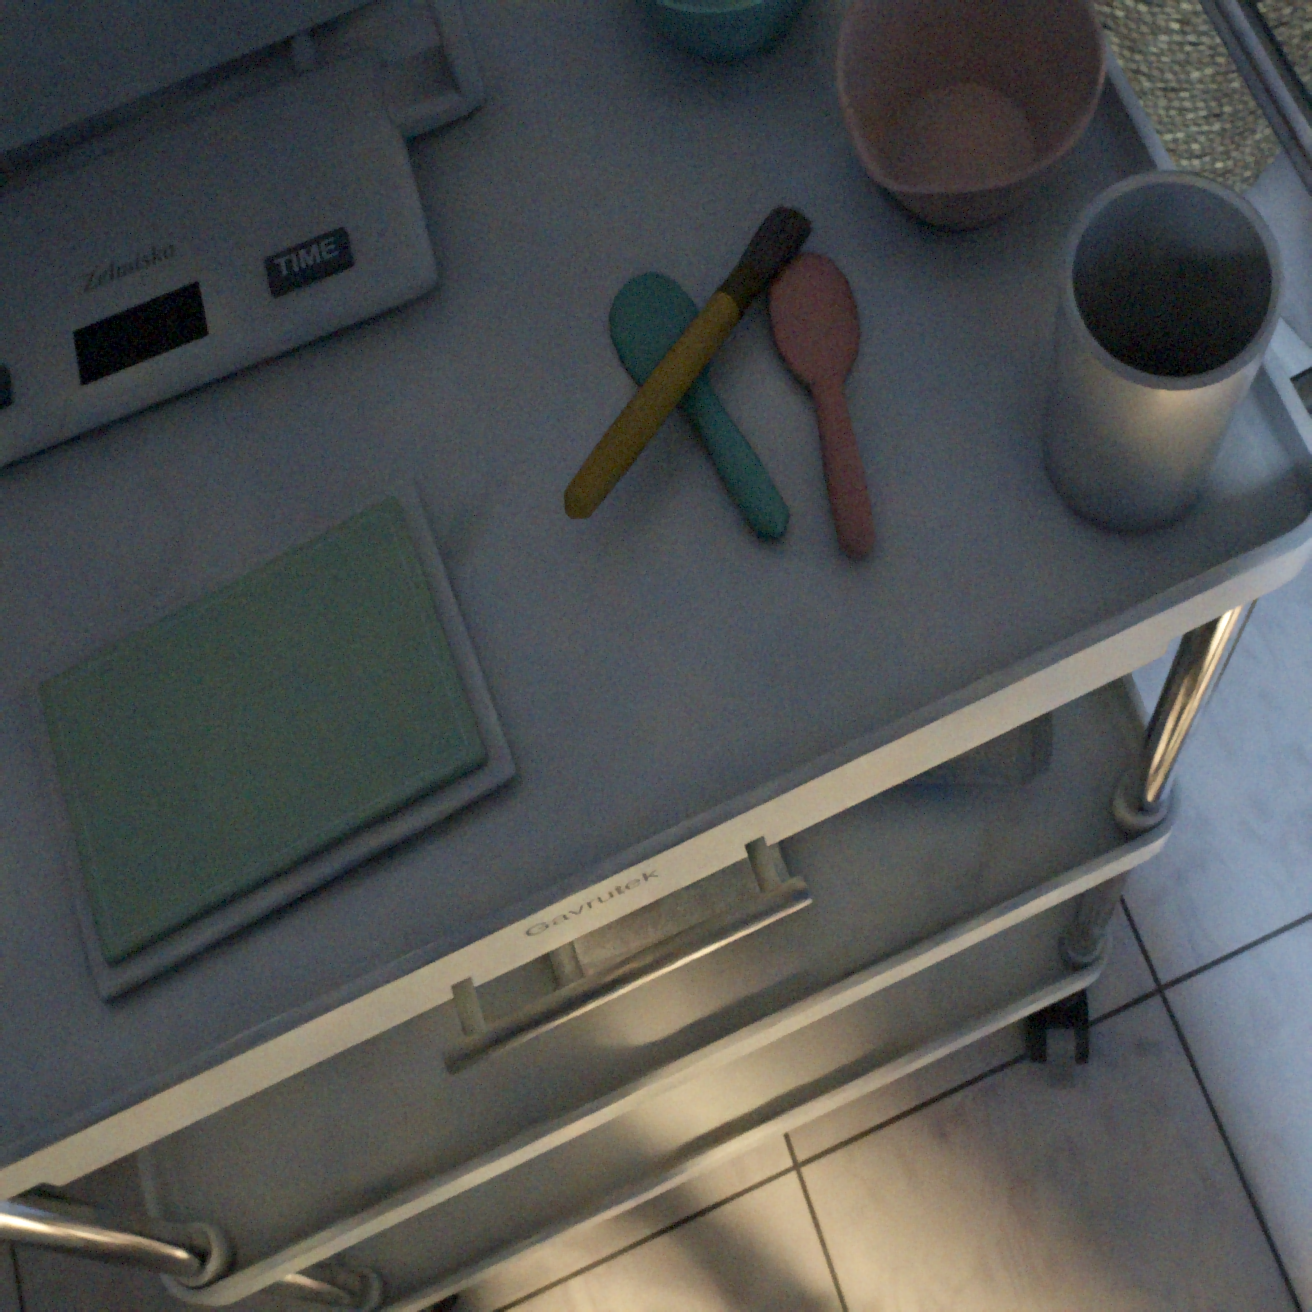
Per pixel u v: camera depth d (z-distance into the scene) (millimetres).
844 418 600
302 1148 864
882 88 637
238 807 578
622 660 593
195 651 601
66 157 703
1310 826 1318
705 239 648
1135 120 614
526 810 579
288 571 607
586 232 657
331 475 635
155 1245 763
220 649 600
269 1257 827
